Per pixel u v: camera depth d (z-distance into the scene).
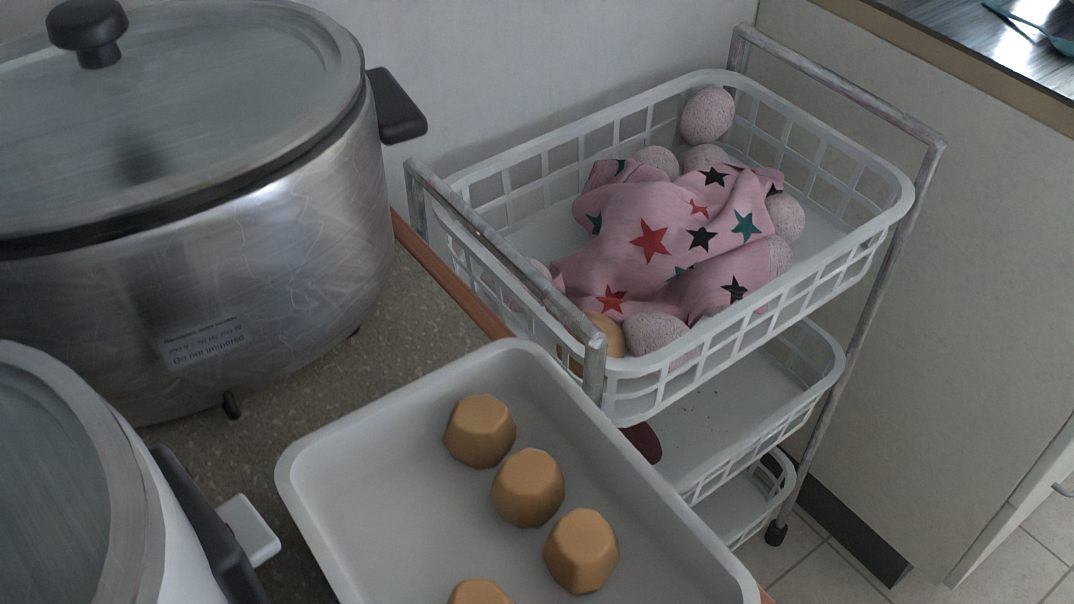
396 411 0.514
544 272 0.892
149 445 0.540
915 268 1.091
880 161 0.939
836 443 1.372
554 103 0.994
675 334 0.823
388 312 0.623
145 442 0.541
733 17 1.102
